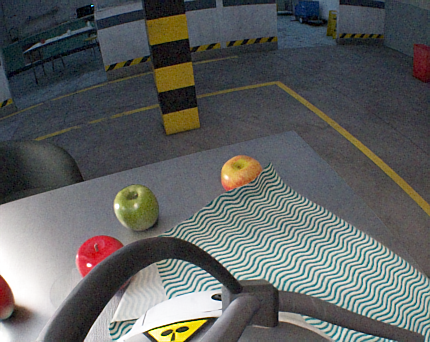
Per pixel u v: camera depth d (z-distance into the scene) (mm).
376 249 430
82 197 611
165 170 661
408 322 314
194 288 415
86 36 6698
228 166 559
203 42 4300
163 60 2236
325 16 6703
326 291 385
